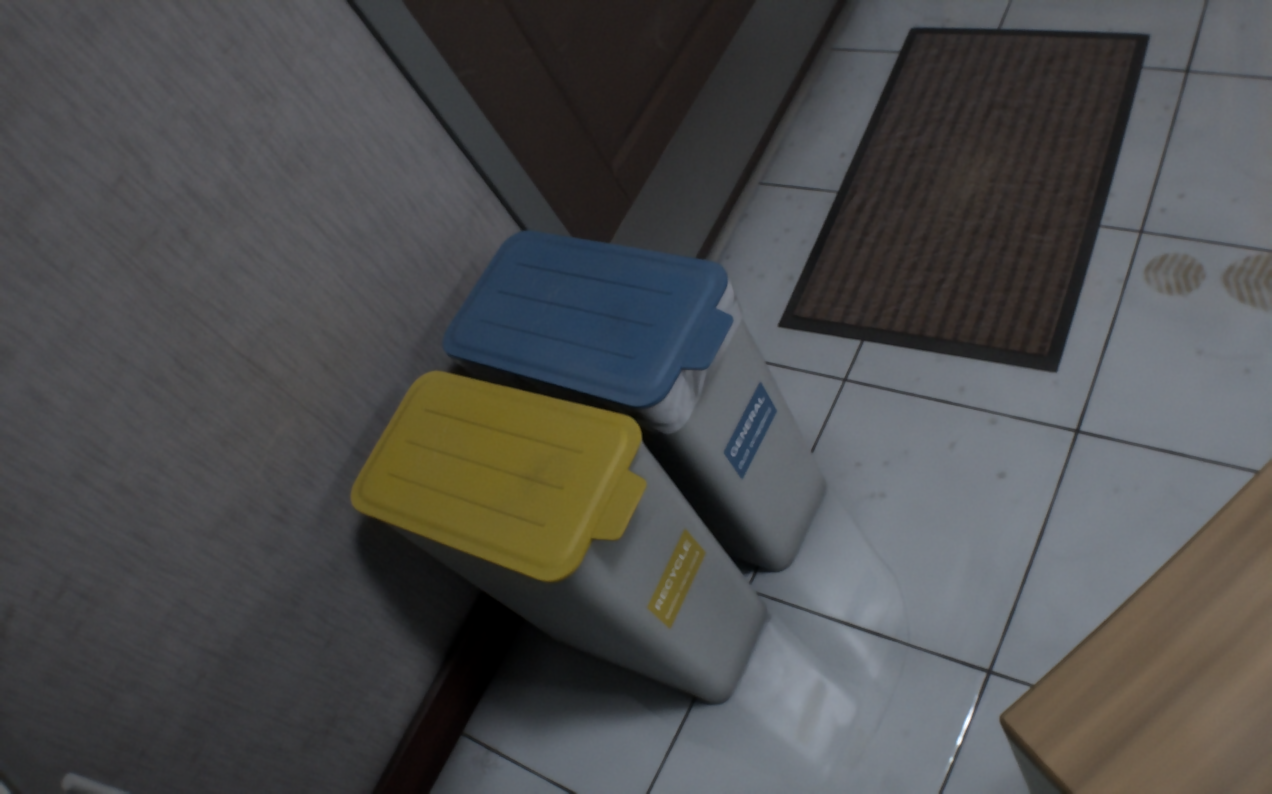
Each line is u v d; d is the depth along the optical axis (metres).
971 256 1.336
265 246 0.930
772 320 1.424
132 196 0.813
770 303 1.441
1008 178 1.378
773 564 1.201
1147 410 1.130
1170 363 1.147
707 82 1.437
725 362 0.981
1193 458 1.078
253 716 1.023
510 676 1.294
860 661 1.121
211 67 0.844
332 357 1.019
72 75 0.749
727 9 1.441
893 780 1.037
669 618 1.000
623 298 0.976
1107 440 1.133
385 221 1.037
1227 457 1.062
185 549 0.923
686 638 1.039
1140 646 0.313
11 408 0.765
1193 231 1.222
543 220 1.212
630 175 1.344
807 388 1.341
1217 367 1.119
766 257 1.489
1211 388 1.110
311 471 1.027
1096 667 0.316
